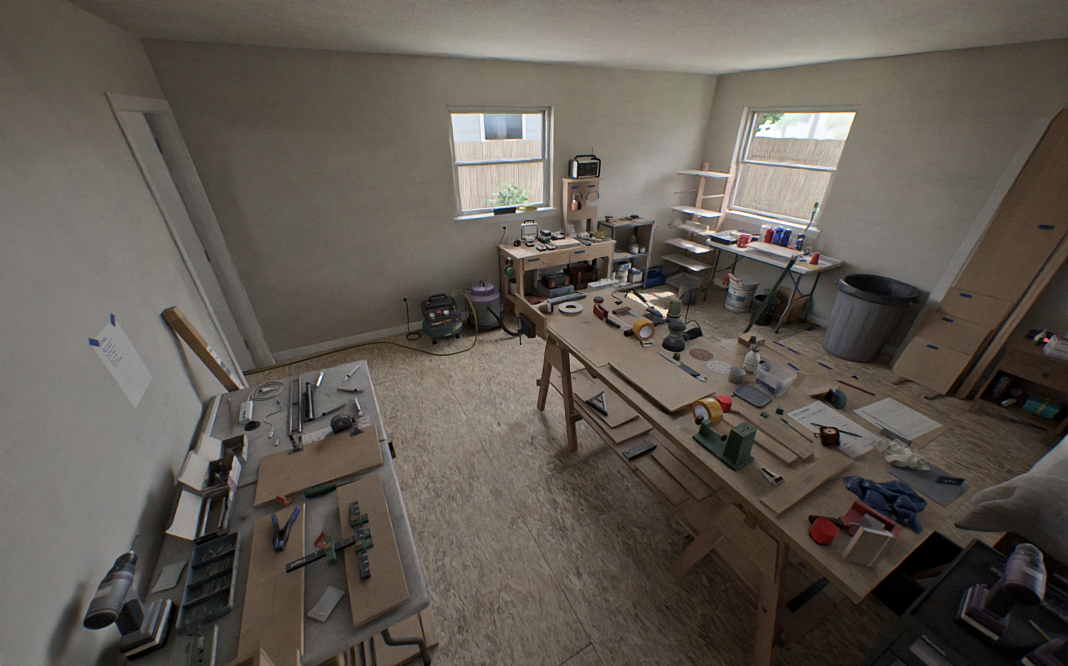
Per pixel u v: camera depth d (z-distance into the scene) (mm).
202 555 1270
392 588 1148
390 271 3801
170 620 1100
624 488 2387
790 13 1902
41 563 902
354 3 1720
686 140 4803
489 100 3548
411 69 3170
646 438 2318
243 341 3350
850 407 1826
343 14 1901
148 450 1413
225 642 1063
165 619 1086
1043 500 1606
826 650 1660
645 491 2368
